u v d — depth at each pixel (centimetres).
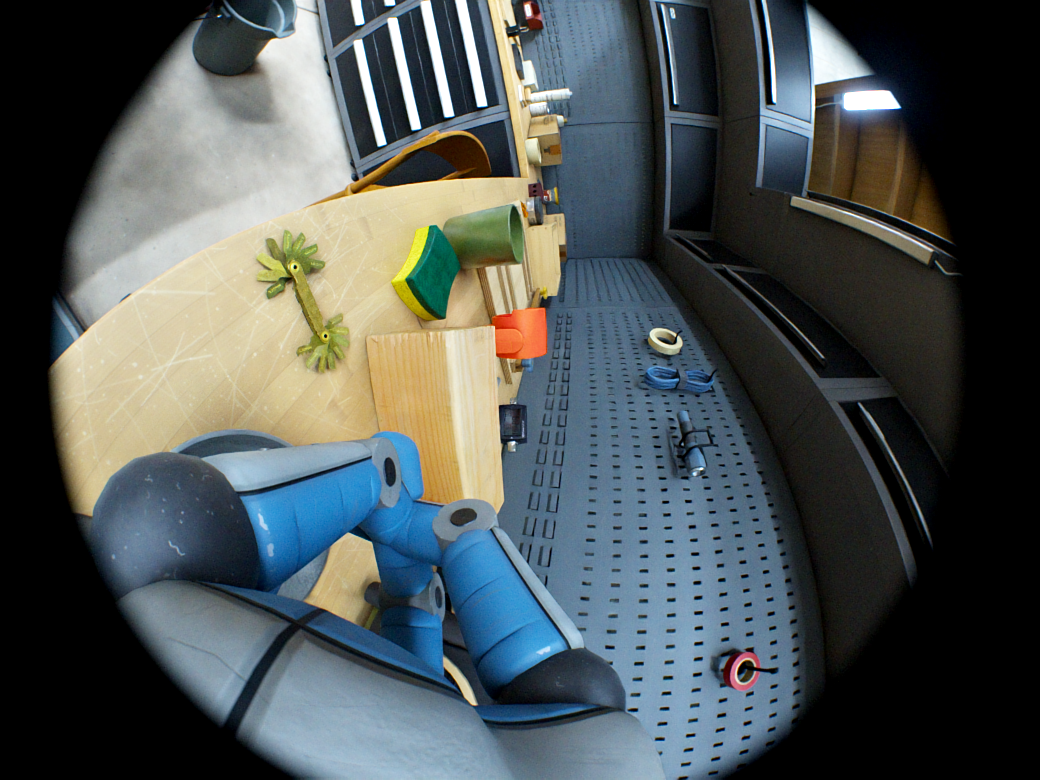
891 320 17.7
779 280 60.2
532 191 84.7
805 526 23.3
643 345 75.7
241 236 8.2
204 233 40.3
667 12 36.4
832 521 17.4
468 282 38.0
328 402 15.1
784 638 11.9
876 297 21.5
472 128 78.5
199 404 6.7
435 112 74.0
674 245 100.8
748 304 51.3
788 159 47.1
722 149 74.5
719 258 80.5
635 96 82.0
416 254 23.1
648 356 71.2
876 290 21.1
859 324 28.0
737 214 79.4
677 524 35.0
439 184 27.5
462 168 77.4
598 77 80.0
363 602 14.7
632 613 25.8
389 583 6.2
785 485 31.3
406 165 91.4
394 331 22.3
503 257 29.4
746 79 38.0
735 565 25.5
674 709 11.5
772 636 13.3
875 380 21.0
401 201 21.3
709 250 89.3
